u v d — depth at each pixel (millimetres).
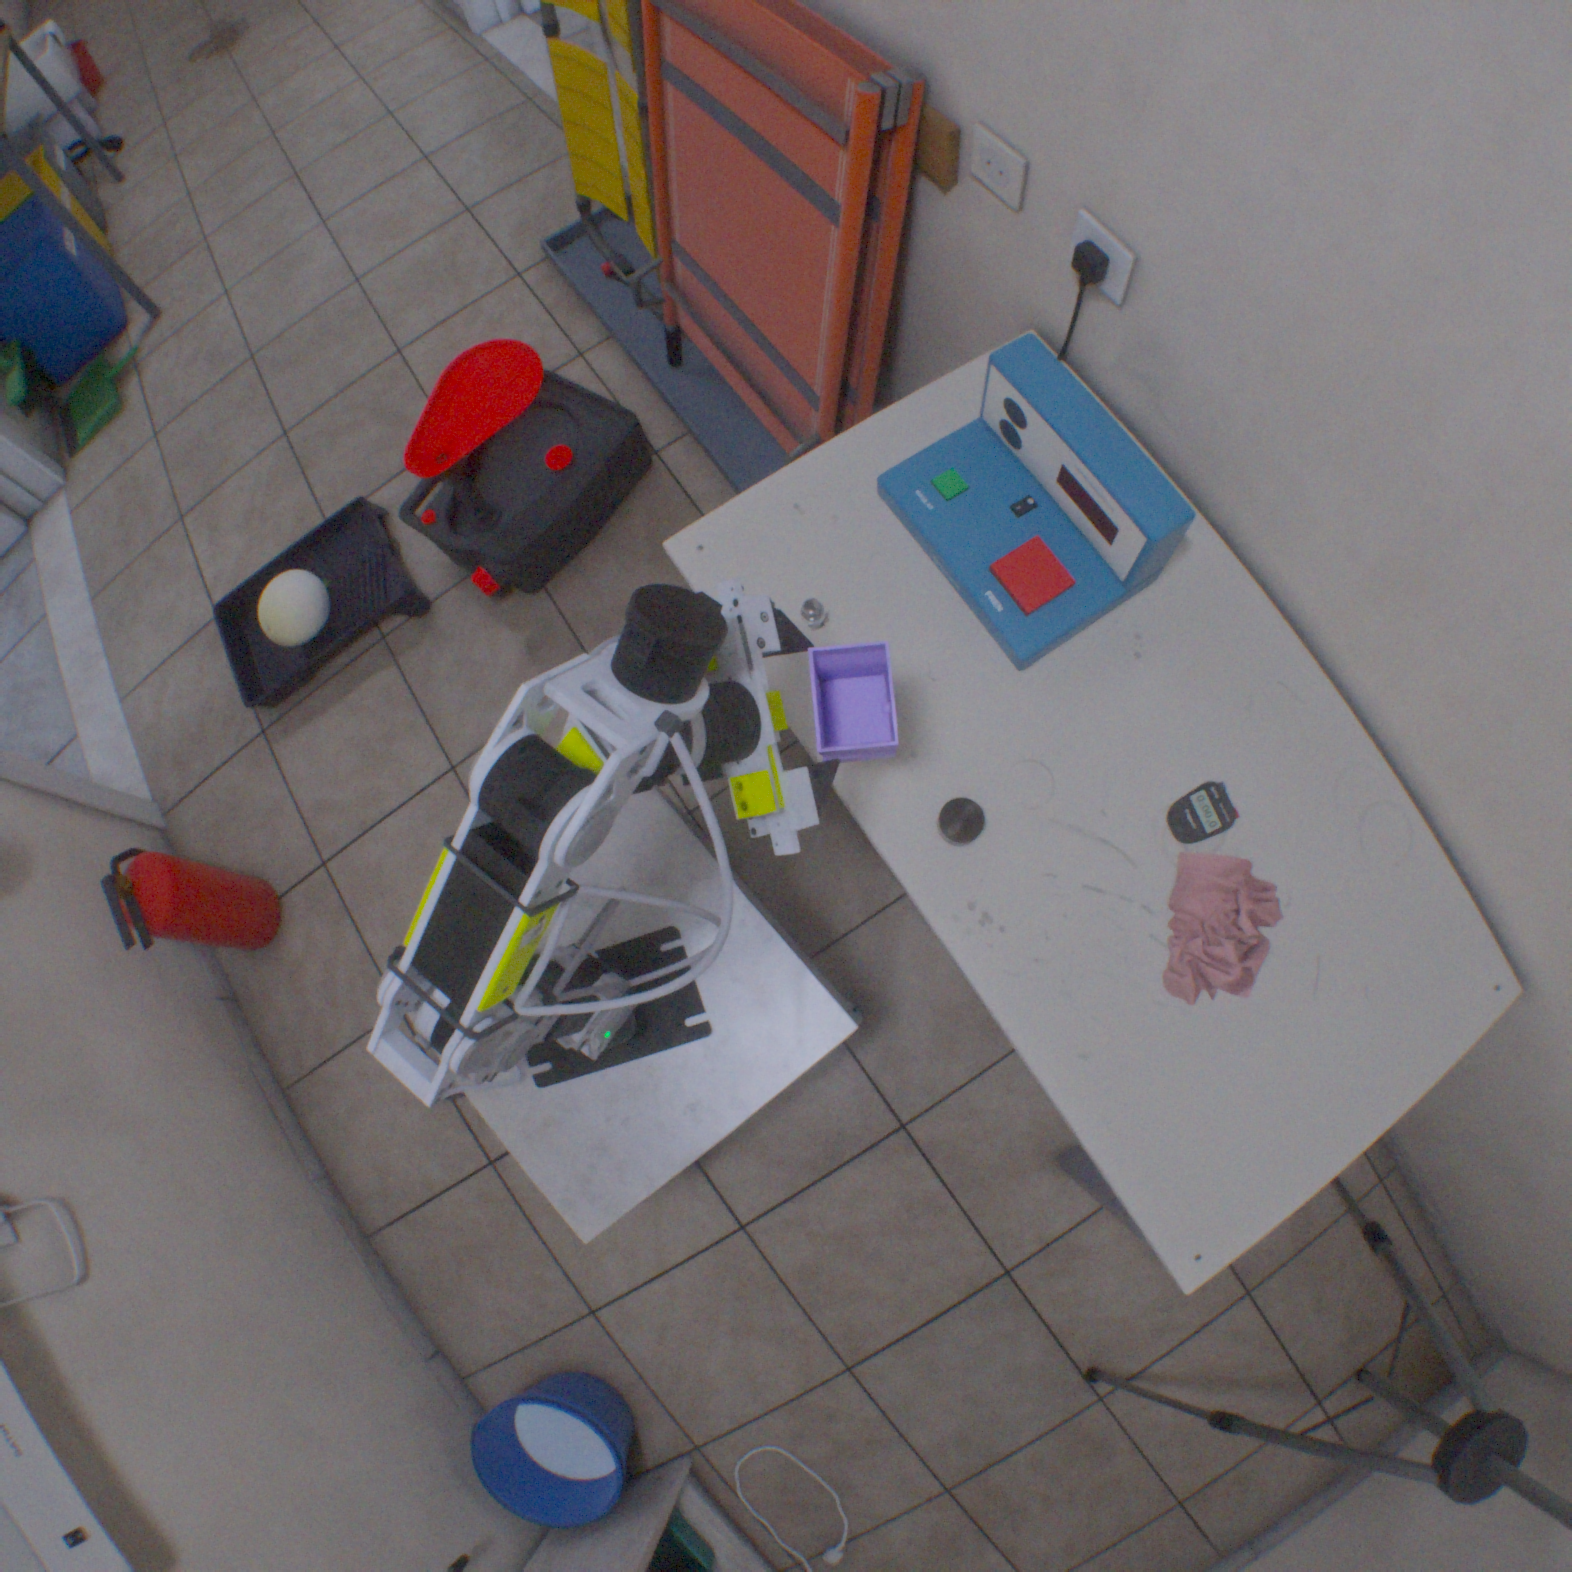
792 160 1141
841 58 976
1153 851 1016
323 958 1806
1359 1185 1594
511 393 1580
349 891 1828
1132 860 1016
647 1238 1670
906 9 864
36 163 1798
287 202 2246
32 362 1940
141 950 1565
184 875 1517
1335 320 699
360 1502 1120
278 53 2463
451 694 1891
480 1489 1406
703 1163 1692
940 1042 1709
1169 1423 1530
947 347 1416
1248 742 1032
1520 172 424
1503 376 565
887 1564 1505
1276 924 962
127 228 2324
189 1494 839
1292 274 707
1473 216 489
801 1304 1631
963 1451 1550
